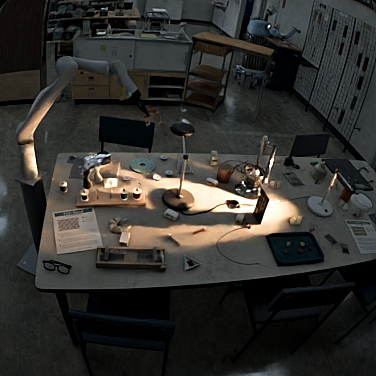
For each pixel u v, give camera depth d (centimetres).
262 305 162.6
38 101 144.1
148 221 161.0
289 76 553.6
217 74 435.6
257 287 171.6
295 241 163.4
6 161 297.2
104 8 529.5
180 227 161.0
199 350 184.3
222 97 478.2
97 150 333.5
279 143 404.7
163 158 203.2
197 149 362.4
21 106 392.8
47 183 281.7
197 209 173.2
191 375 170.0
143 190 178.7
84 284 126.6
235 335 195.5
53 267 130.0
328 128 472.5
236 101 490.7
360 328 204.2
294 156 253.9
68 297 198.1
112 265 134.6
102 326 112.3
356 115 405.0
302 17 506.6
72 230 147.9
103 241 146.4
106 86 400.4
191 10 996.5
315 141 256.2
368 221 186.4
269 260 152.0
